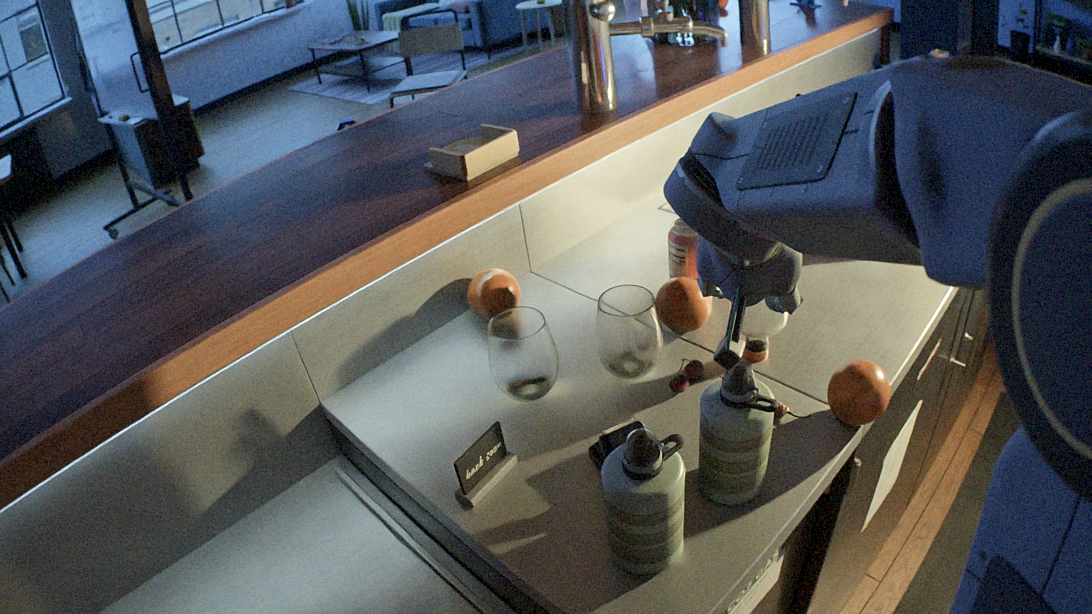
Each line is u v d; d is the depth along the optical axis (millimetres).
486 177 994
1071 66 4605
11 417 655
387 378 936
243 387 816
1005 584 172
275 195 1075
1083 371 120
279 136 5144
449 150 1045
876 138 214
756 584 781
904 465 1187
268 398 848
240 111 6206
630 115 1140
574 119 1157
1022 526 165
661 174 1274
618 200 1211
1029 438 148
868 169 220
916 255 232
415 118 1293
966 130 169
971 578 194
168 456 763
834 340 870
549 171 1037
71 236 4257
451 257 990
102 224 4307
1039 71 178
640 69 1379
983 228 172
